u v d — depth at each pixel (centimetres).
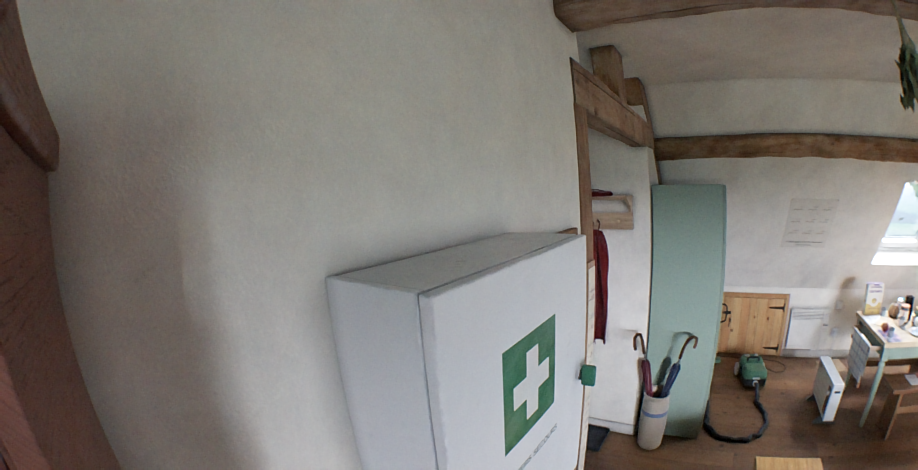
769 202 235.1
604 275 233.4
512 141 73.6
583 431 117.9
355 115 42.6
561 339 54.7
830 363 197.2
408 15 48.8
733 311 329.1
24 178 9.4
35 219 11.5
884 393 165.6
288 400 35.2
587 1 88.3
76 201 18.3
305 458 36.0
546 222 87.2
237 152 31.0
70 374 13.5
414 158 51.2
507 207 72.2
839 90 142.5
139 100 22.3
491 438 38.9
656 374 233.5
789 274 277.5
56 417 8.0
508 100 72.3
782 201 227.5
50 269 14.3
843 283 246.0
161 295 25.0
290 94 35.2
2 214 6.3
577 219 105.2
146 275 23.9
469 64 61.3
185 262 27.0
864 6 47.3
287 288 35.9
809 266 257.1
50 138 12.4
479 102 64.0
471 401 35.5
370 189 45.0
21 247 8.5
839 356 251.2
